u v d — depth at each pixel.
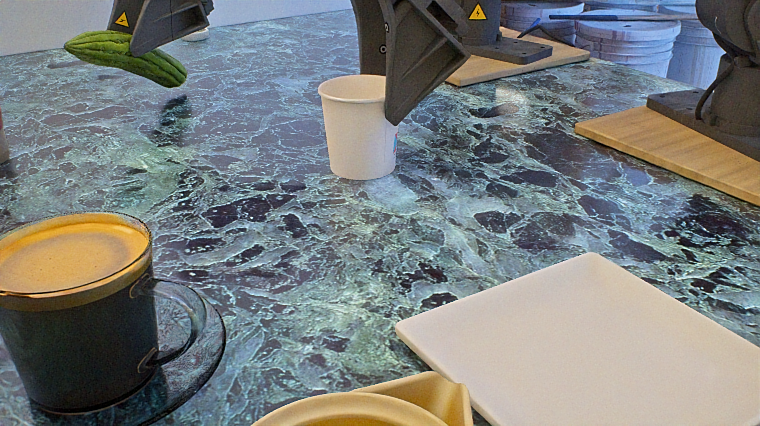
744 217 0.534
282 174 0.614
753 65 0.611
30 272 0.343
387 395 0.293
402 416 0.280
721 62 0.631
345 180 0.601
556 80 0.846
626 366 0.373
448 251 0.495
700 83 2.399
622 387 0.359
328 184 0.595
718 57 2.351
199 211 0.553
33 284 0.333
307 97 0.800
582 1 2.493
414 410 0.278
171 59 0.773
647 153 0.623
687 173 0.594
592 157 0.639
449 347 0.388
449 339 0.395
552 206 0.554
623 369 0.371
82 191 0.588
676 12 2.347
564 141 0.674
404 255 0.491
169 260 0.488
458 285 0.457
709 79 2.388
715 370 0.370
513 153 0.649
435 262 0.482
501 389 0.358
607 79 0.848
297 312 0.432
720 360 0.376
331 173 0.614
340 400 0.285
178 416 0.354
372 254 0.492
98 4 1.015
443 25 0.587
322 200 0.568
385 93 0.566
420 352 0.377
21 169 0.630
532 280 0.438
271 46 1.005
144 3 0.691
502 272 0.470
